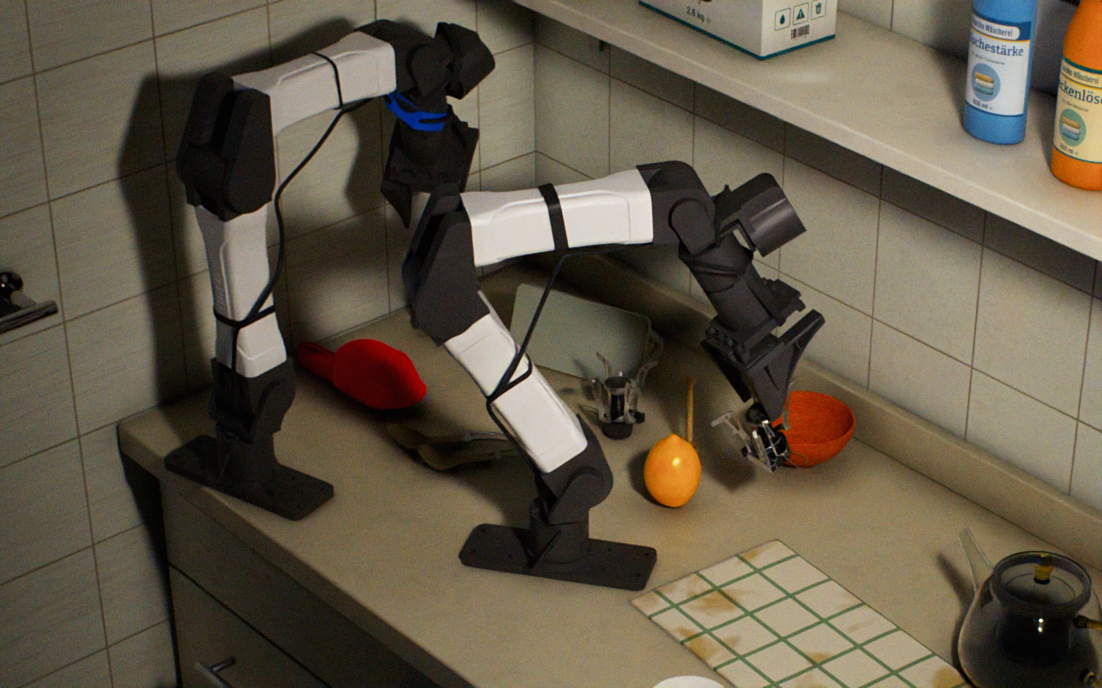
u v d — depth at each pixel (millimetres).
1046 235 2210
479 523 2648
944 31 2521
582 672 2426
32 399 2705
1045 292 2548
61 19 2534
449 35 2674
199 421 2810
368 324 3027
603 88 2967
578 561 2559
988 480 2682
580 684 2409
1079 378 2557
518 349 2432
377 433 2800
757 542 2633
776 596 2544
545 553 2526
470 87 2703
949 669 2446
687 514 2676
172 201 2735
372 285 3006
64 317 2692
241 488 2670
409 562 2580
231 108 2504
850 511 2691
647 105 2917
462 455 2765
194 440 2755
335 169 2888
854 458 2786
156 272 2759
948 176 2274
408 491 2698
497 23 2978
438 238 2319
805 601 2538
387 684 2623
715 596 2540
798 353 2482
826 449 2715
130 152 2666
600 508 2681
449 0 2907
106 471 2823
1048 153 2317
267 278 2580
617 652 2456
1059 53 2417
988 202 2248
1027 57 2283
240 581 2797
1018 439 2656
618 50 2920
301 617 2716
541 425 2468
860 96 2418
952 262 2634
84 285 2694
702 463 2767
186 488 2723
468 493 2698
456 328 2361
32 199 2599
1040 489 2630
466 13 2935
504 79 3024
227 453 2649
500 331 2403
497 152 3066
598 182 2379
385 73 2587
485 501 2685
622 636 2479
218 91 2482
